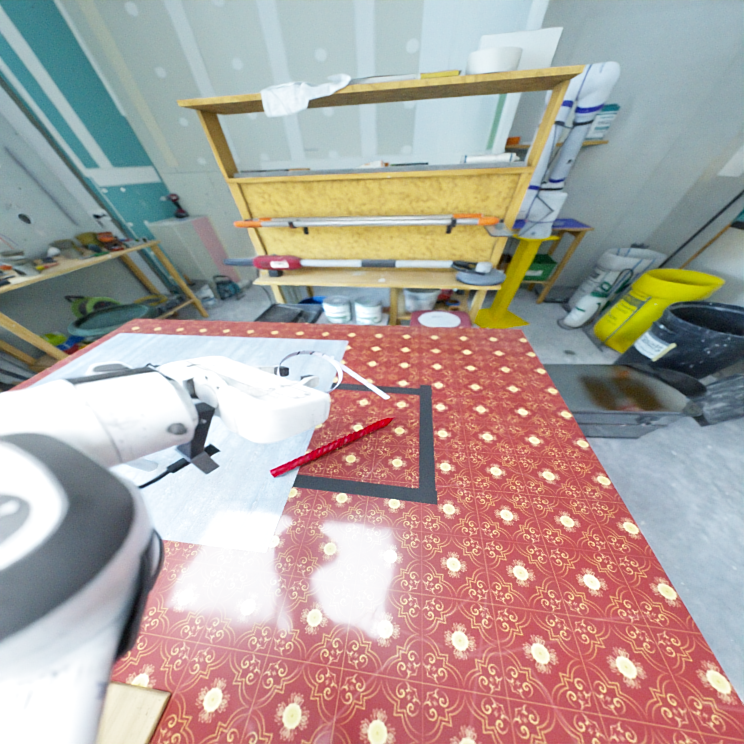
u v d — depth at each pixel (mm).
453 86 832
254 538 413
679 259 2046
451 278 1331
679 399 1170
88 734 125
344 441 531
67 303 1902
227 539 414
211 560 393
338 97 906
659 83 1643
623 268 1954
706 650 305
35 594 91
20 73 1558
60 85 1727
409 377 705
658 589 349
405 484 474
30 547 94
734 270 1679
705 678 289
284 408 205
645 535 1032
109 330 1374
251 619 341
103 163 2005
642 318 1741
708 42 1500
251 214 1310
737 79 1592
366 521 428
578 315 2156
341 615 340
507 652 310
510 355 765
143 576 160
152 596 363
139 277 2333
